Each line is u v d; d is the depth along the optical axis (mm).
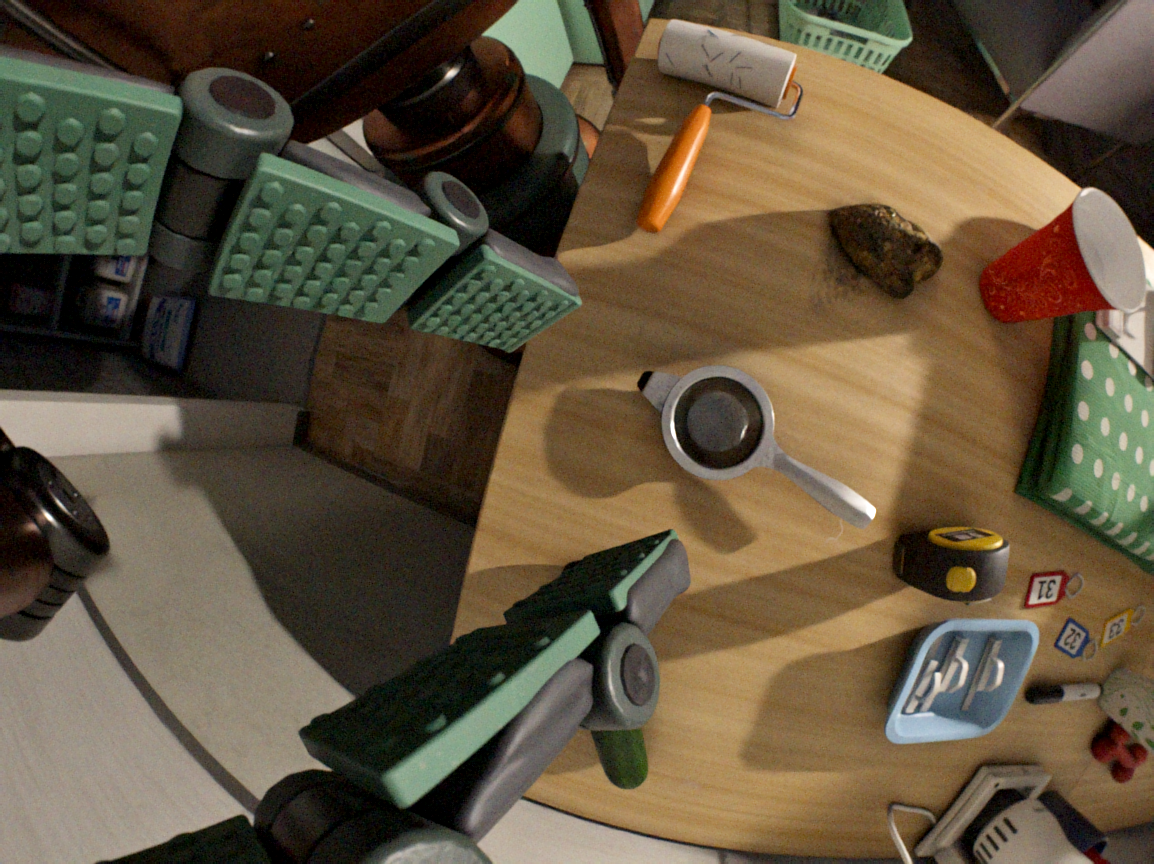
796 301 237
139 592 302
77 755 111
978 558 161
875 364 228
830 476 238
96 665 187
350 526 762
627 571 64
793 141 227
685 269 249
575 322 264
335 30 121
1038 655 198
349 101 181
